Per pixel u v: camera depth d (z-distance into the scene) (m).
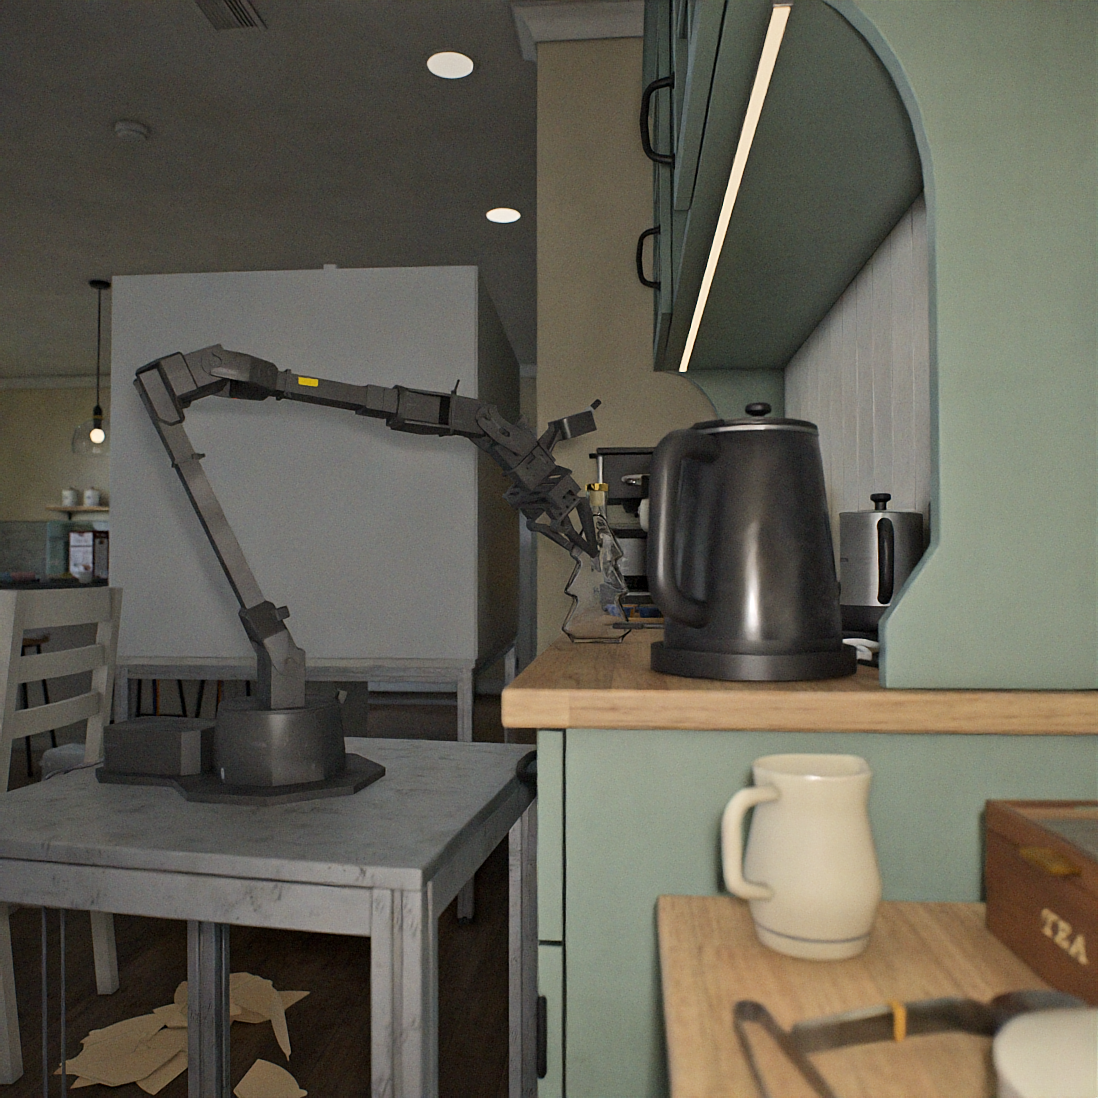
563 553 2.526
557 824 0.687
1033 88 0.666
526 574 7.030
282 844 0.715
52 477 7.410
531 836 1.087
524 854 1.095
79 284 4.990
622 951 0.679
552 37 2.546
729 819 0.464
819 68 0.845
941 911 0.543
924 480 1.121
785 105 0.914
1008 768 0.655
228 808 0.822
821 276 1.454
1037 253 0.664
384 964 0.659
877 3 0.678
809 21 0.771
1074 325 0.660
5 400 7.462
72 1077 1.706
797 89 0.883
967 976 0.455
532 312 5.583
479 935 2.401
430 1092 0.676
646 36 1.900
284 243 4.383
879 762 0.664
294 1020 1.939
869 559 1.069
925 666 0.666
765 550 0.734
